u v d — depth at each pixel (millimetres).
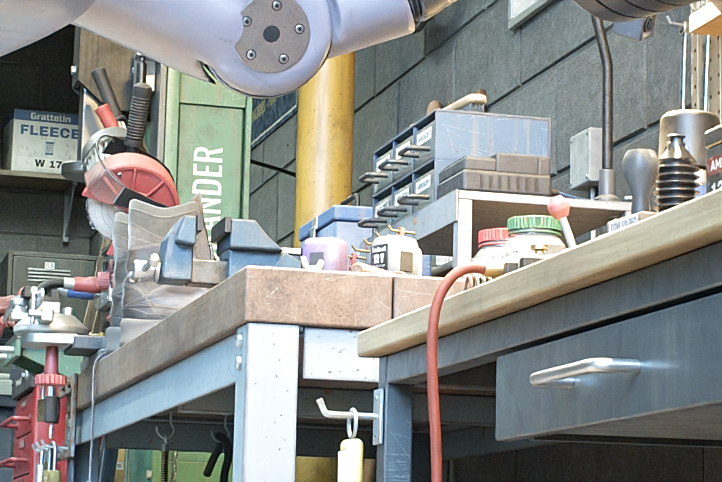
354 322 2379
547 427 1745
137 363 3079
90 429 3619
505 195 2779
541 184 2803
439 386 2257
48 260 8959
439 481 1883
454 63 4220
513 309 1842
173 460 4191
